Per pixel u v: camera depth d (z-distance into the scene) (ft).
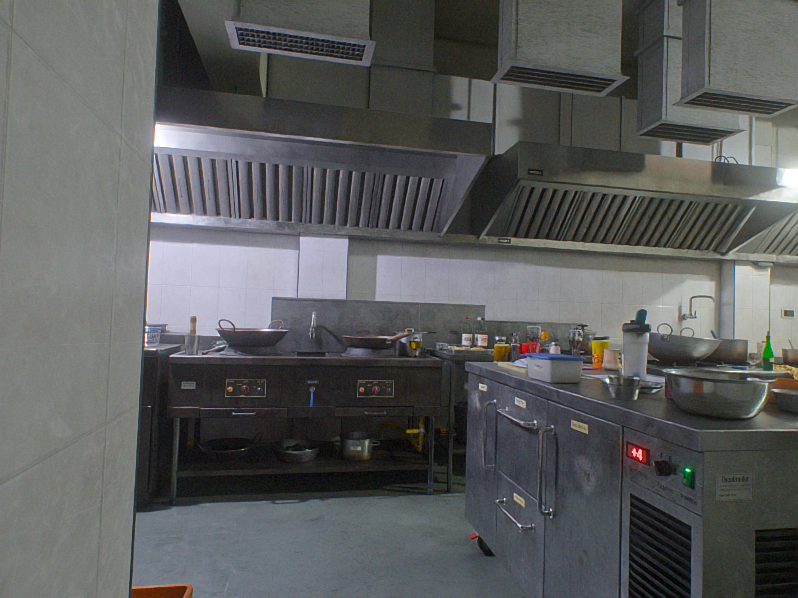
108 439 1.706
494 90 12.154
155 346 10.153
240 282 12.386
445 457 13.167
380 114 9.103
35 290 1.203
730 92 7.569
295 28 6.360
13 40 1.079
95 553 1.636
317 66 11.326
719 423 3.597
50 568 1.337
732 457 3.413
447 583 6.916
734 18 7.685
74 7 1.347
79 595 1.528
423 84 11.703
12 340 1.117
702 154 13.149
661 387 5.176
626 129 12.838
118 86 1.672
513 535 6.216
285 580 6.857
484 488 7.225
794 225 14.192
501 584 6.939
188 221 11.550
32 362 1.203
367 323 12.337
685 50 7.954
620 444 4.234
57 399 1.335
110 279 1.666
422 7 11.747
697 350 12.195
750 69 7.719
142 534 8.118
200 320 12.179
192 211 11.656
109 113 1.605
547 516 5.401
